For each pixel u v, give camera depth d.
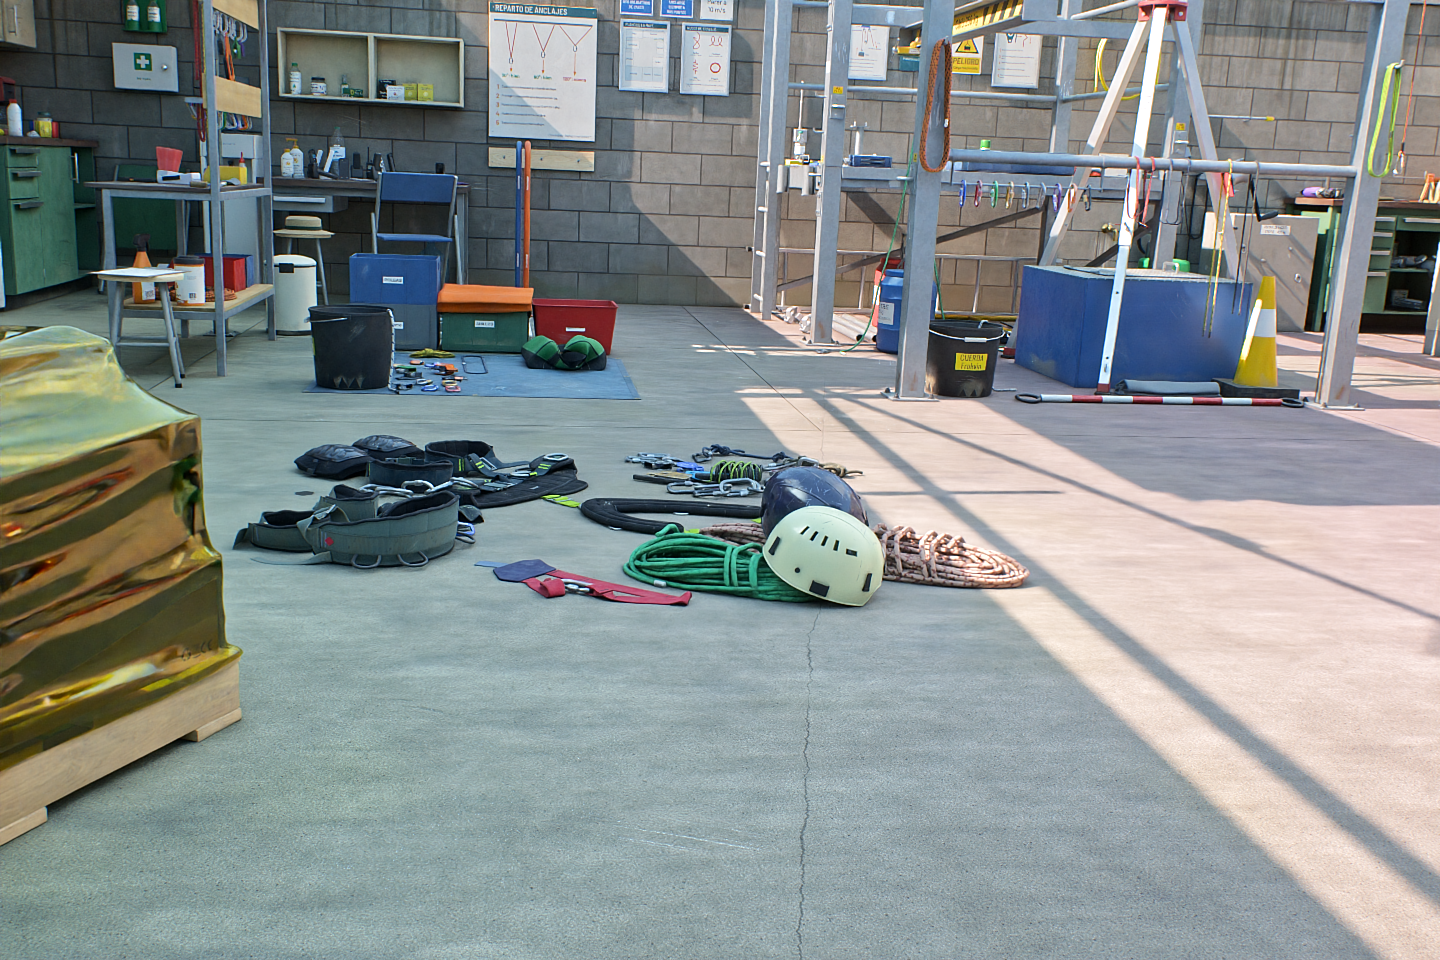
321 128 8.856
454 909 1.709
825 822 1.980
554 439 4.643
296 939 1.630
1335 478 4.573
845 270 9.236
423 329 6.590
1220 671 2.681
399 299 6.545
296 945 1.618
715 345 7.344
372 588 2.957
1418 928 1.773
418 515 3.114
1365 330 9.737
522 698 2.387
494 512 3.642
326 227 8.993
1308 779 2.205
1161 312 6.354
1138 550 3.550
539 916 1.701
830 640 2.755
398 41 8.788
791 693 2.464
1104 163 5.729
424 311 6.572
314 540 3.138
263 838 1.865
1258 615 3.049
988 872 1.859
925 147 5.512
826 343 7.562
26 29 8.320
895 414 5.438
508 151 9.020
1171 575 3.334
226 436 4.452
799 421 5.190
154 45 8.510
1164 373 6.422
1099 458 4.735
